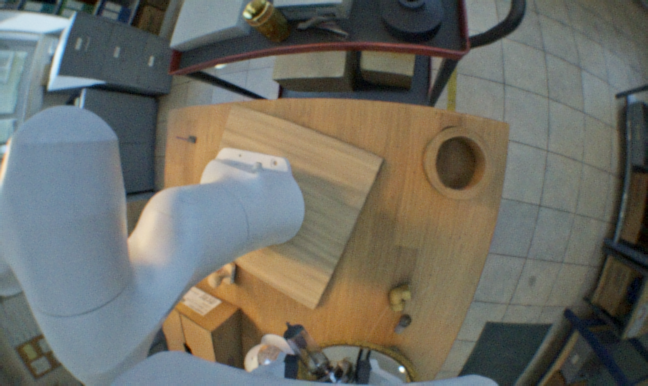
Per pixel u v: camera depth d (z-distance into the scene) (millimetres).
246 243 280
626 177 583
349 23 353
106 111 1089
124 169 1362
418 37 306
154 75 1312
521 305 1018
